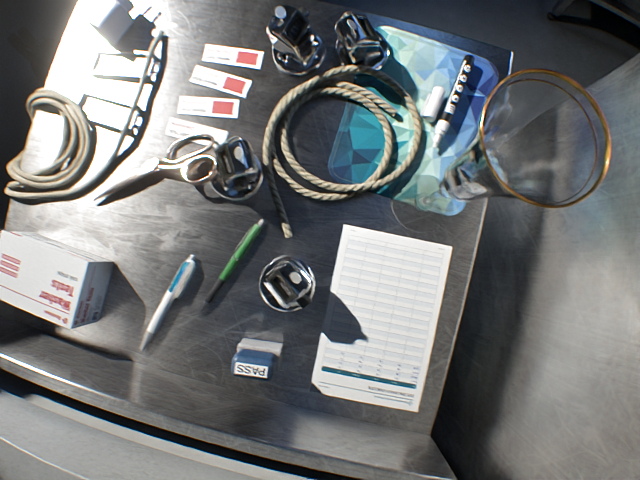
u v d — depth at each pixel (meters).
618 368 0.230
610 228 0.273
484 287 0.483
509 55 0.443
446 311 0.430
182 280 0.422
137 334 0.429
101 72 0.433
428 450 0.380
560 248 0.337
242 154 0.364
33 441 0.266
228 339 0.429
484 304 0.471
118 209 0.435
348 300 0.430
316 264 0.433
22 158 0.437
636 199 0.249
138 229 0.434
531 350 0.343
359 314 0.429
